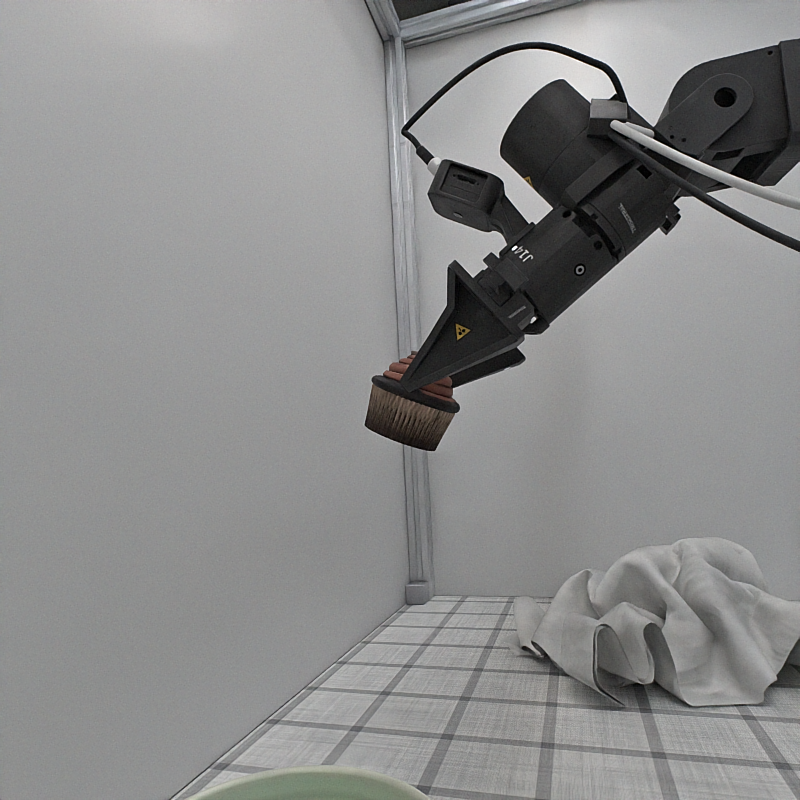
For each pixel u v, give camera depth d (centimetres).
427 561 81.8
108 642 29.8
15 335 26.2
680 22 82.7
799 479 72.1
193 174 40.4
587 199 35.9
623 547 77.2
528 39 89.3
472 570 82.7
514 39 90.0
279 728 41.9
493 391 84.7
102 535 30.0
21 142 27.4
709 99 34.1
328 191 64.8
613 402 79.6
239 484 42.7
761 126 34.1
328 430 59.2
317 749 38.4
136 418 33.1
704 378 76.6
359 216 74.5
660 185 35.0
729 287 76.9
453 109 91.7
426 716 42.7
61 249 29.1
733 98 35.7
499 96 89.6
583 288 37.3
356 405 67.6
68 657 27.5
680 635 45.4
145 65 36.5
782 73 34.0
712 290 77.5
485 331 35.2
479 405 85.1
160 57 38.0
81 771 27.6
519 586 80.6
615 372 80.0
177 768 33.9
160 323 35.8
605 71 36.2
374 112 85.2
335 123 68.9
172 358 36.6
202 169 41.5
